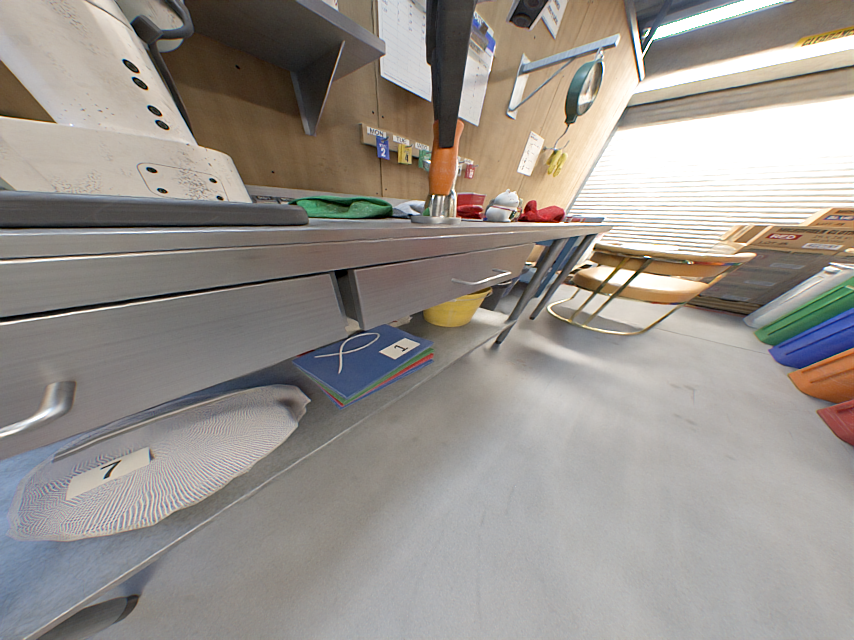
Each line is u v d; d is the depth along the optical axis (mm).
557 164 1592
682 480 561
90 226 98
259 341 163
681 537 459
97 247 87
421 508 488
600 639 343
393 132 794
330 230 144
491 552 428
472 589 385
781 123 2062
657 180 2702
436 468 566
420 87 731
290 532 444
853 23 1539
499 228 293
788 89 1956
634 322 1435
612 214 3134
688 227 2766
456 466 572
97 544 294
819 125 1968
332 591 377
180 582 380
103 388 118
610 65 1390
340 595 373
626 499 518
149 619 345
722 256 877
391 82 698
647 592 389
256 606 360
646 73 2133
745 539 460
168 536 304
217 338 141
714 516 494
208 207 118
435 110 224
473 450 613
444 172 244
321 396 542
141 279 100
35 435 112
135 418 390
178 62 445
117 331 107
